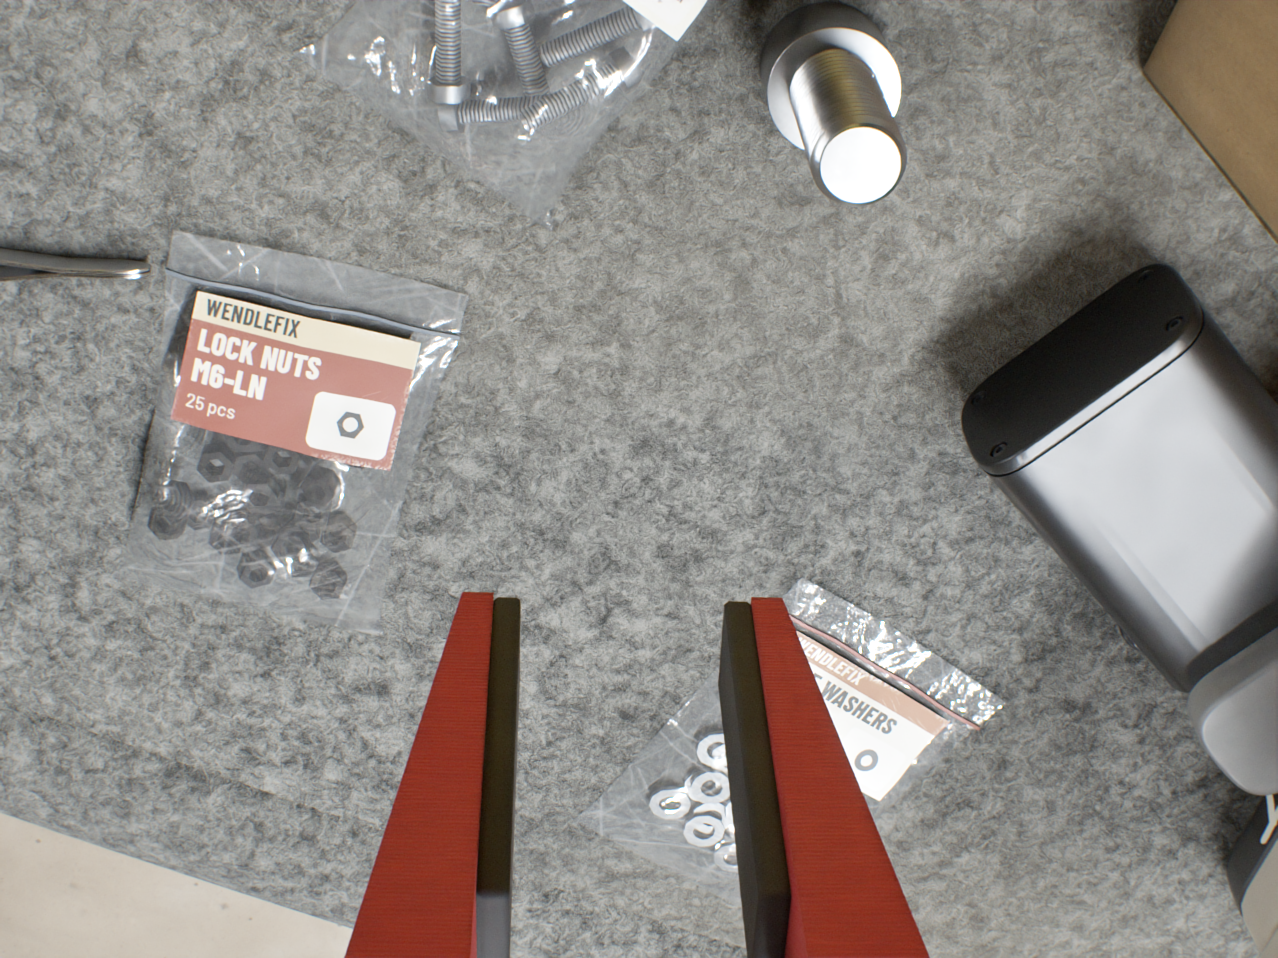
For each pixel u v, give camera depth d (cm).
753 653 13.7
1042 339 48.0
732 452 49.5
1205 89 40.7
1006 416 46.7
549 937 57.6
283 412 47.0
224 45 43.6
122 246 46.0
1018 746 54.8
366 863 55.9
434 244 46.3
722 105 44.8
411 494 49.8
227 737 53.6
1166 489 45.9
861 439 49.4
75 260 45.9
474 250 46.4
